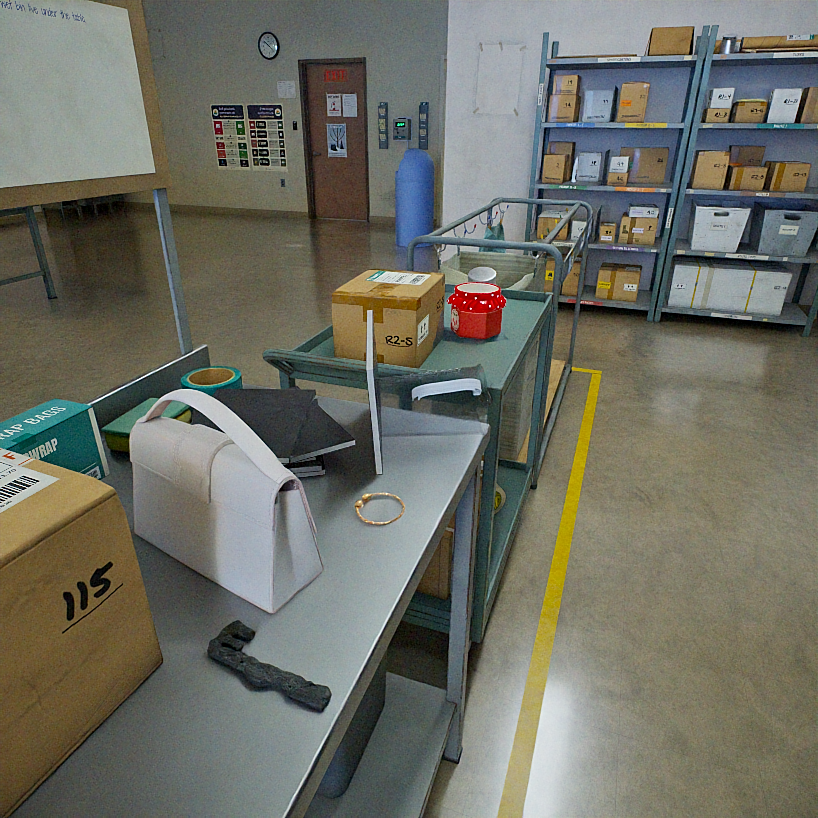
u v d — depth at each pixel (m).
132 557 0.489
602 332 4.111
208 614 0.604
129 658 0.507
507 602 1.787
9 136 0.716
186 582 0.646
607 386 3.264
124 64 0.854
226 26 8.140
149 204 9.803
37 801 0.437
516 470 2.131
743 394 3.175
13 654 0.405
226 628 0.577
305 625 0.591
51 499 0.444
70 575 0.436
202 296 4.914
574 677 1.546
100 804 0.435
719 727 1.419
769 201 4.216
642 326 4.237
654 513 2.200
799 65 3.852
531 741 1.385
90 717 0.479
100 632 0.472
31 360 3.580
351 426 0.980
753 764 1.338
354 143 8.301
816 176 4.063
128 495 0.796
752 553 1.997
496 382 1.275
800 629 1.697
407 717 1.221
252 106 8.486
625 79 4.212
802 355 3.717
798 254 3.888
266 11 7.873
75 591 0.443
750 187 3.847
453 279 2.177
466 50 4.485
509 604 1.780
